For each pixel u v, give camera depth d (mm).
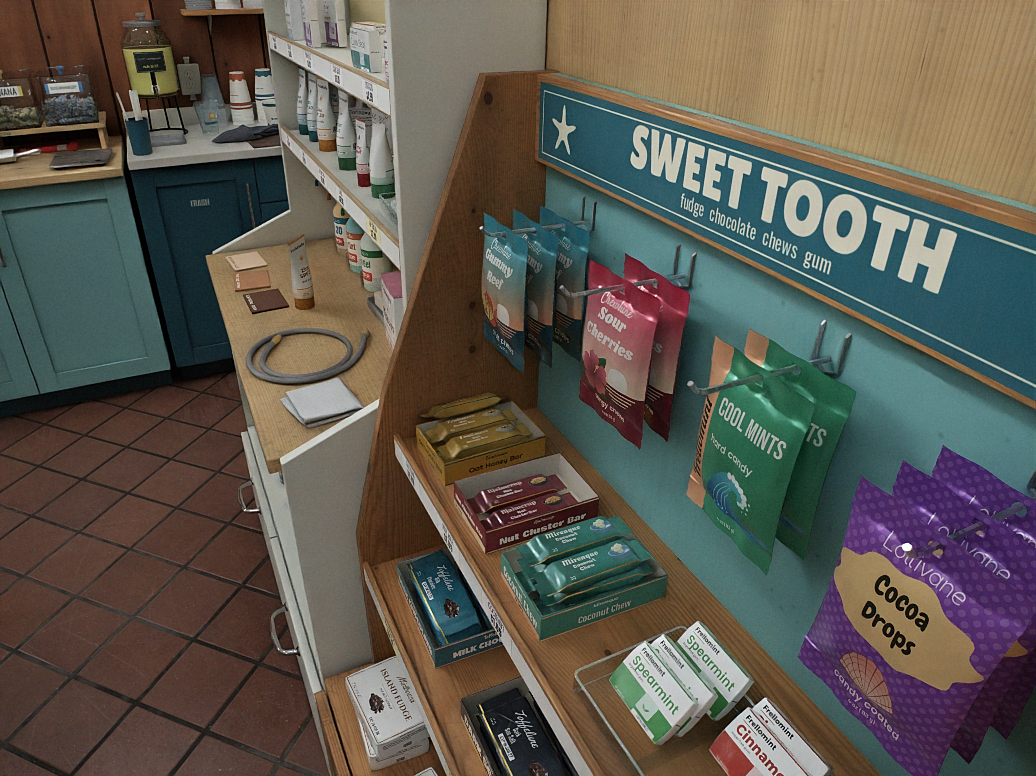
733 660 651
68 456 2510
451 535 849
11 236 2411
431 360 992
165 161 2486
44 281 2522
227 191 2653
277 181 2707
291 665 1783
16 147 2715
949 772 542
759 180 575
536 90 875
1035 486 440
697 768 614
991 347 430
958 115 452
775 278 608
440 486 944
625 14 740
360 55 1078
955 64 446
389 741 1044
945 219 440
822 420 541
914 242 463
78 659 1778
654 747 631
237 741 1604
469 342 1005
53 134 2793
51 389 2696
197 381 2972
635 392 701
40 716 1636
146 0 2722
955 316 447
